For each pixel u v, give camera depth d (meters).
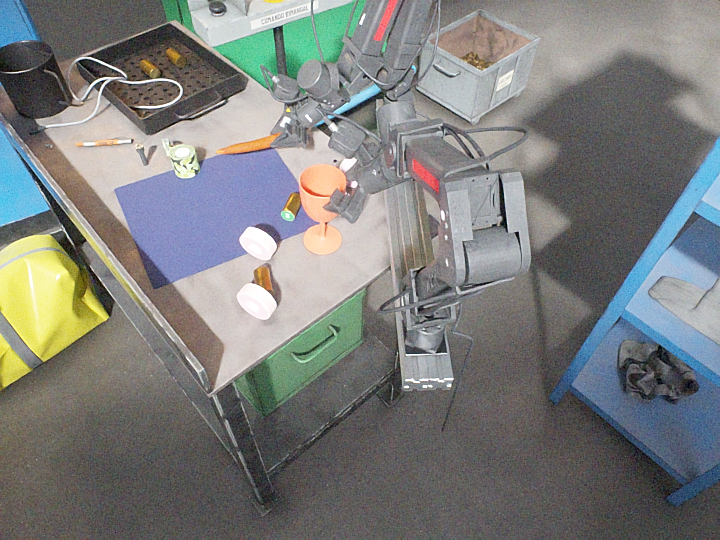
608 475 1.647
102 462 1.648
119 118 1.370
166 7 2.258
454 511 1.578
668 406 1.634
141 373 1.827
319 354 1.482
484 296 2.038
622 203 2.343
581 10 3.336
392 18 1.080
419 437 1.709
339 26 2.504
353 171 1.007
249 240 1.058
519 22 3.240
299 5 1.444
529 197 2.356
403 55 1.160
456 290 0.616
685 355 1.281
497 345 1.912
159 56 1.508
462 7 3.337
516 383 1.826
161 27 1.525
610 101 2.781
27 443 1.680
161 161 1.276
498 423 1.740
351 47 1.110
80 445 1.678
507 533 1.545
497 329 1.952
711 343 1.291
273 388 1.418
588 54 3.042
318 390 1.570
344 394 1.564
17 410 1.743
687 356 1.279
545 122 2.670
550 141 2.584
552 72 2.930
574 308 2.011
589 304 2.023
